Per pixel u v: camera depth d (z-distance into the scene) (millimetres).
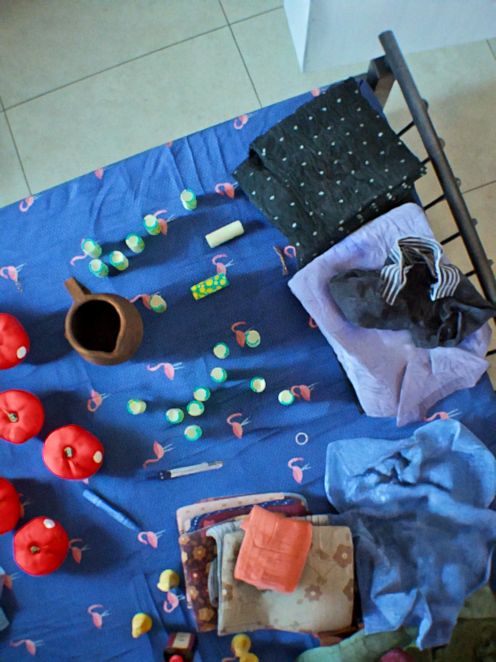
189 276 1742
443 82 2249
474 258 1705
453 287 1668
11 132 2237
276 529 1531
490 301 1700
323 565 1573
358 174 1697
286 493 1698
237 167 1743
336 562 1579
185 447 1716
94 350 1708
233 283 1742
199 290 1715
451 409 1722
